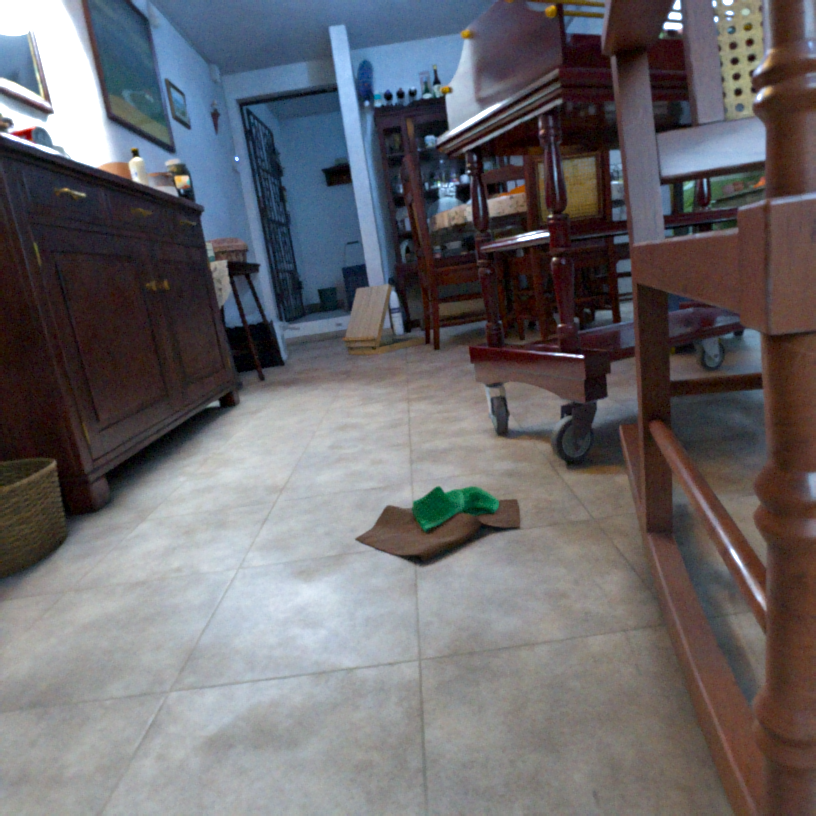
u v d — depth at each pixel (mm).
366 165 4362
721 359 1877
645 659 618
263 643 754
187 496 1404
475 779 503
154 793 537
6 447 1346
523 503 1071
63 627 867
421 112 4320
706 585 732
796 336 259
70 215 1445
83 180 1534
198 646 768
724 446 1198
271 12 3760
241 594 891
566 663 632
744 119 631
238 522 1188
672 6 514
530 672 627
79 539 1223
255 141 5033
